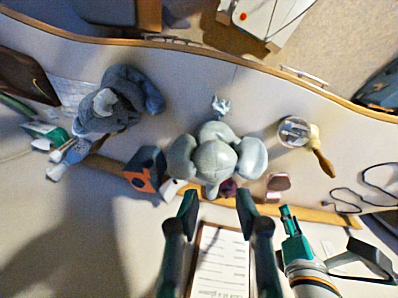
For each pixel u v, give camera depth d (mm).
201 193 569
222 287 340
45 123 508
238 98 311
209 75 286
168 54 266
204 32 834
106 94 190
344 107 260
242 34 801
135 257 364
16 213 362
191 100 337
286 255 185
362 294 386
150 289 308
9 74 358
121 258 349
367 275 430
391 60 718
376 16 624
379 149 309
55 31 254
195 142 287
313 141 289
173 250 64
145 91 312
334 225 568
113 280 301
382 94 705
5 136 472
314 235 520
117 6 478
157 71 297
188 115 369
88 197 463
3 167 461
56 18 523
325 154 365
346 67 769
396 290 423
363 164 355
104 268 316
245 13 577
